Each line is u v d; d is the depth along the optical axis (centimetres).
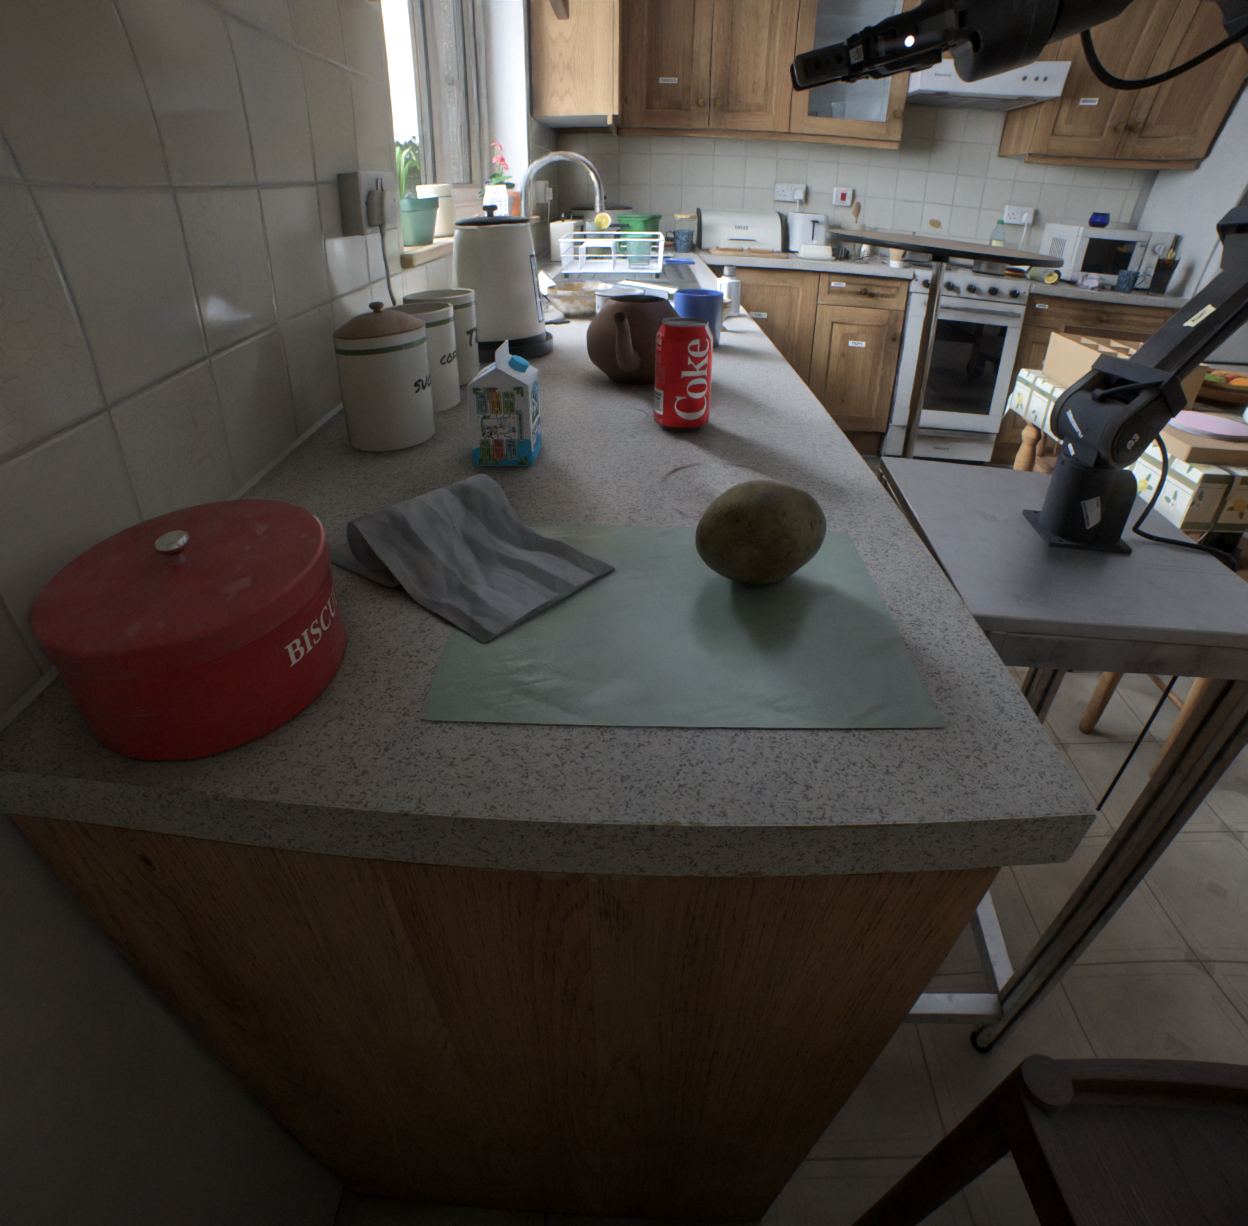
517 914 36.7
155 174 46.7
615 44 206.6
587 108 219.1
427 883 35.5
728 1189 71.6
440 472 67.5
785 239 301.2
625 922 36.7
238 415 63.4
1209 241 255.0
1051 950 82.6
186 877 37.5
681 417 75.0
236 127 56.4
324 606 39.1
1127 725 164.3
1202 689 134.0
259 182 61.5
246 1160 62.0
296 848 34.6
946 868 33.4
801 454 71.5
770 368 102.7
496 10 194.9
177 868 37.0
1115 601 56.6
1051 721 167.0
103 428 44.4
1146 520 71.6
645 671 41.3
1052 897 123.4
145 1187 48.4
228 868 36.4
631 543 54.6
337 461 71.1
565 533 56.0
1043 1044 99.6
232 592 34.3
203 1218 55.3
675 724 37.5
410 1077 53.3
